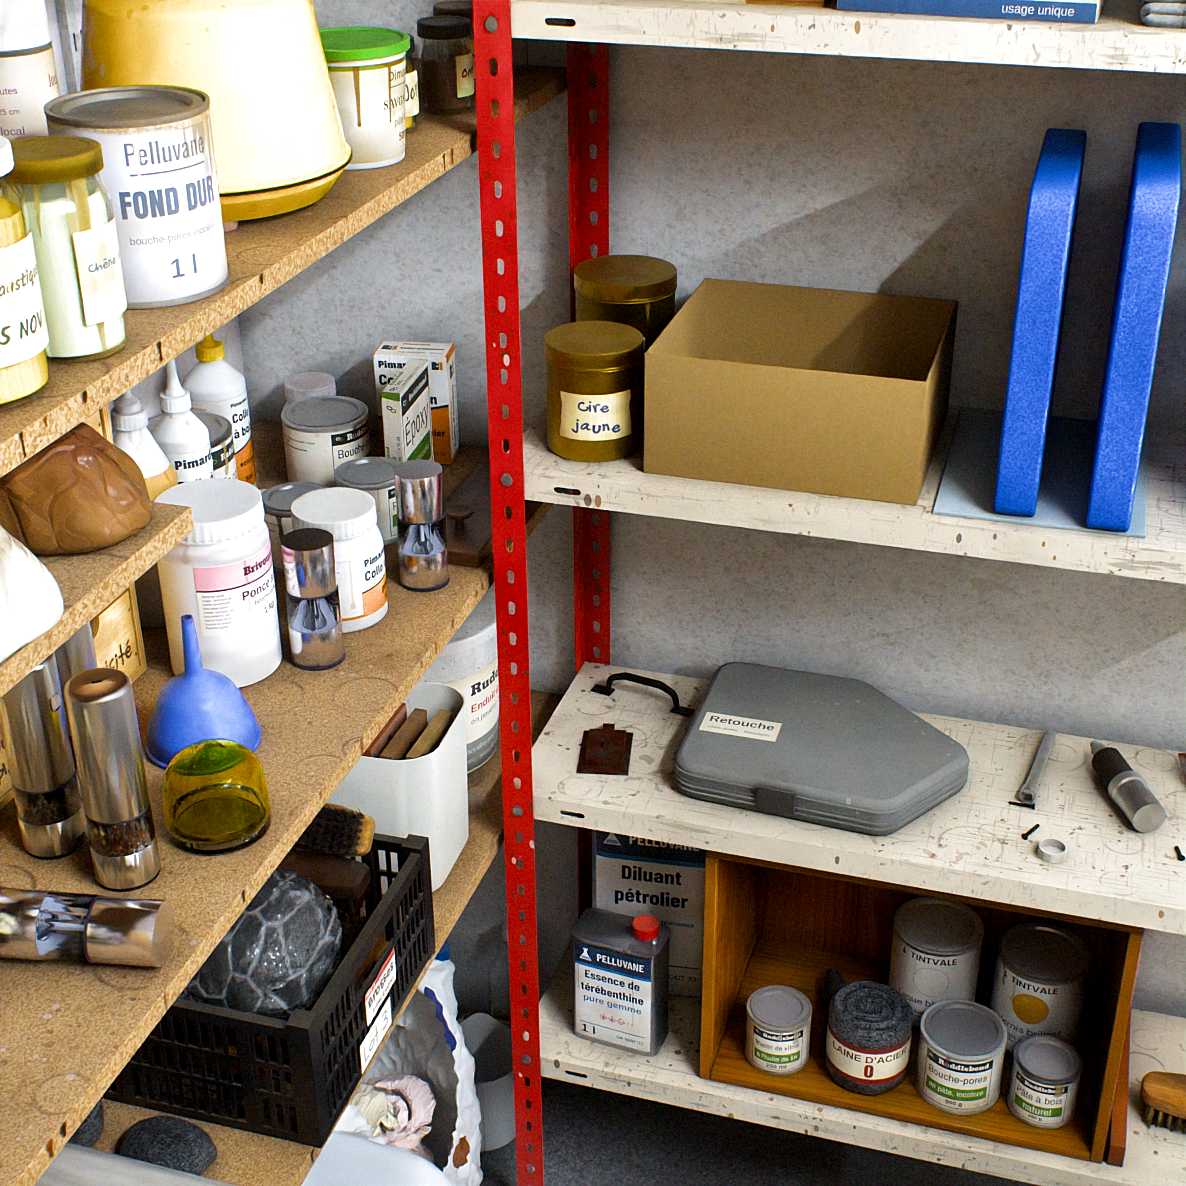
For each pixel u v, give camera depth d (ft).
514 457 5.842
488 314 5.627
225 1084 5.257
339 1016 5.279
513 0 5.149
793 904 7.545
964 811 6.391
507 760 6.445
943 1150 6.696
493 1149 7.936
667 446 5.774
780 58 6.047
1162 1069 7.025
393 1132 7.219
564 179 6.486
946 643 6.900
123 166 3.807
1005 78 5.855
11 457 3.320
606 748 6.710
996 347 6.289
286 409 6.717
